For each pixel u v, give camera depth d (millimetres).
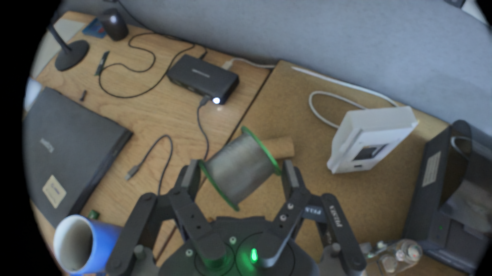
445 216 238
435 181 270
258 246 106
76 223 271
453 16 239
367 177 334
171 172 384
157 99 459
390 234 295
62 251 246
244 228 125
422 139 363
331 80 420
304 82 422
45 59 543
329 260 117
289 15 360
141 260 106
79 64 521
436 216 239
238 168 176
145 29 574
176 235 299
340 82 416
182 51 521
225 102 452
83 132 392
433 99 359
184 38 544
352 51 363
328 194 155
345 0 297
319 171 340
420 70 329
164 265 101
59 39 477
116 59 522
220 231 122
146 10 510
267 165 185
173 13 480
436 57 297
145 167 388
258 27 412
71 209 325
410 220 288
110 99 462
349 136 242
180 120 433
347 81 424
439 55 292
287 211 132
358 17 309
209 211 315
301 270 105
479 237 219
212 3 409
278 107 396
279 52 442
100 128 395
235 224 127
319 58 409
